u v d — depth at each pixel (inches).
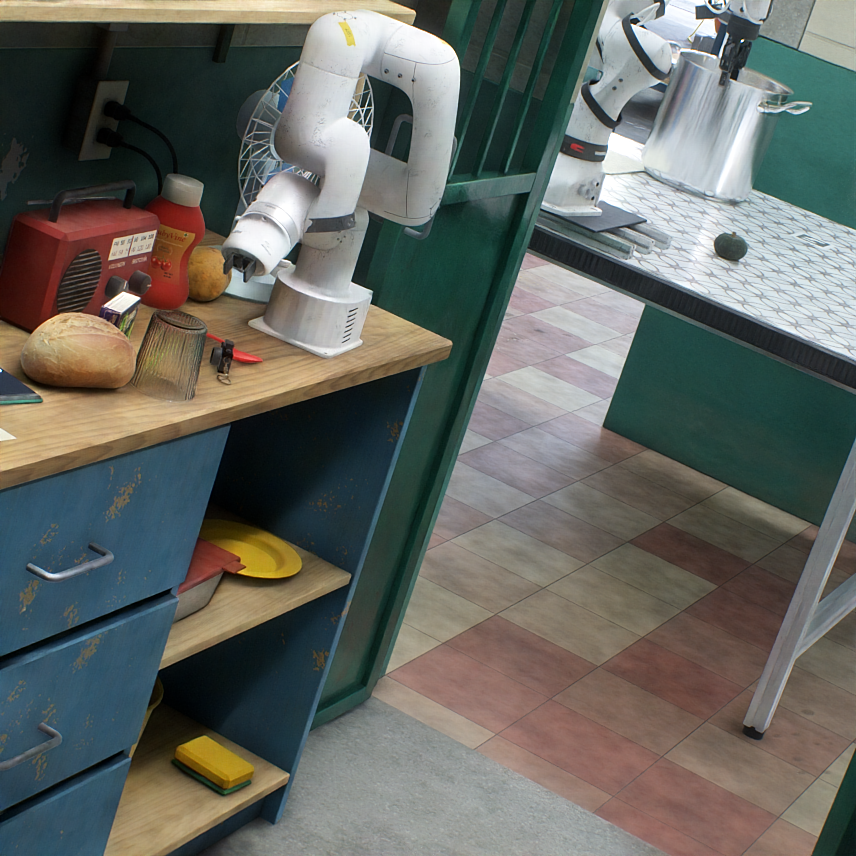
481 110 149.42
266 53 135.14
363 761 150.67
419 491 151.95
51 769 107.28
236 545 131.74
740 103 202.91
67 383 101.51
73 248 106.72
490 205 141.91
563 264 174.86
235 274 123.86
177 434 103.70
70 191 107.45
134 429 100.17
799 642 171.58
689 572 205.18
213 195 136.68
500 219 144.36
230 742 139.20
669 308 169.73
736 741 172.74
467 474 211.71
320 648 135.38
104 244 109.43
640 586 197.90
